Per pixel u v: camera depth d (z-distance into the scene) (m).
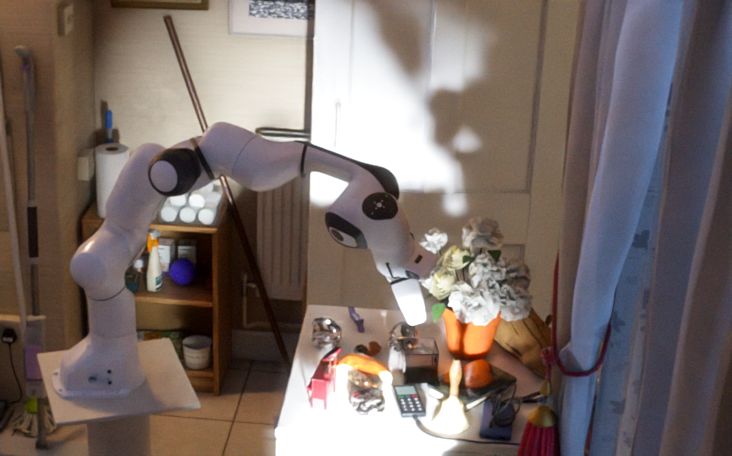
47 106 3.993
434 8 3.862
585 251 1.941
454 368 2.736
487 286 2.952
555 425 2.328
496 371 2.964
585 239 1.927
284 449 2.776
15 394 4.427
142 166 2.815
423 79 3.959
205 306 4.413
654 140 1.795
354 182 2.678
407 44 3.908
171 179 2.718
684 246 1.179
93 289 2.900
